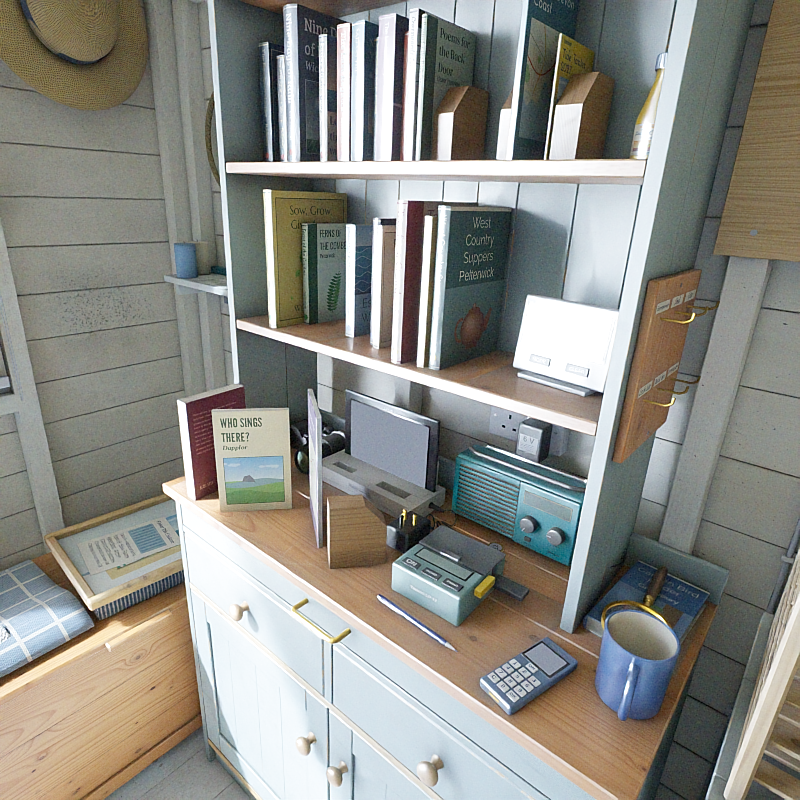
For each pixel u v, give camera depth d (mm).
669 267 641
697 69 534
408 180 988
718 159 682
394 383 1212
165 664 1288
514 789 665
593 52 732
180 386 1661
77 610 1159
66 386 1412
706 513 846
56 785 1151
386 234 867
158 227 1485
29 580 1269
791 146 626
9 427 1336
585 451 952
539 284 873
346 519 831
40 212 1269
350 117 873
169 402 1646
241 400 1056
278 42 1008
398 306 815
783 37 608
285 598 916
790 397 737
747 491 800
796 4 594
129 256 1447
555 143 701
